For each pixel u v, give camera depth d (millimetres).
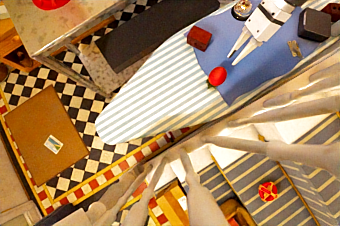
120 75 1390
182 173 1006
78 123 1488
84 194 1400
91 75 1406
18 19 690
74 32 699
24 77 1561
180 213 1034
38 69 1570
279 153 187
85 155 1441
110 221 370
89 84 1114
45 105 1507
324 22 602
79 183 1412
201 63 630
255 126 823
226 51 636
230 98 607
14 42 1213
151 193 390
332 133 604
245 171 793
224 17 657
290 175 758
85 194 1398
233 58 632
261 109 600
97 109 1504
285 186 780
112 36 1334
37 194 1403
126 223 232
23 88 1545
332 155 111
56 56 1587
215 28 651
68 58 1581
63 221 383
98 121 604
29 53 664
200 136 786
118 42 1325
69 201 1390
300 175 675
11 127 1482
